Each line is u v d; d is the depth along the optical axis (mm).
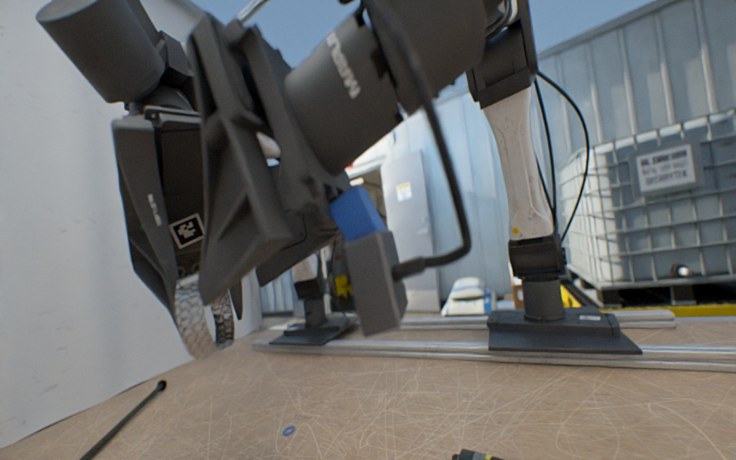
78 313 597
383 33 125
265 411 437
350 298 6328
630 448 250
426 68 131
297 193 131
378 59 137
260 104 152
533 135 3410
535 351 405
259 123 138
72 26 183
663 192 1987
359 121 141
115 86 212
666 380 328
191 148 202
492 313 554
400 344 538
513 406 336
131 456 389
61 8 188
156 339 728
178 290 173
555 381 367
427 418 345
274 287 5875
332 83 134
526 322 474
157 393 598
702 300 1976
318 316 723
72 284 596
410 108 146
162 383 605
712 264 1891
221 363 712
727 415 264
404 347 529
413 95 139
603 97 3064
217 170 149
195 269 275
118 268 676
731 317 446
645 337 431
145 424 473
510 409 331
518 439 285
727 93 2609
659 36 2818
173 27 865
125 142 164
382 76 135
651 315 454
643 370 354
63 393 569
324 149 146
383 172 4382
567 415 304
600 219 2213
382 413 373
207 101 139
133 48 211
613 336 393
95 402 602
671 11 2778
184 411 491
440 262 138
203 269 159
